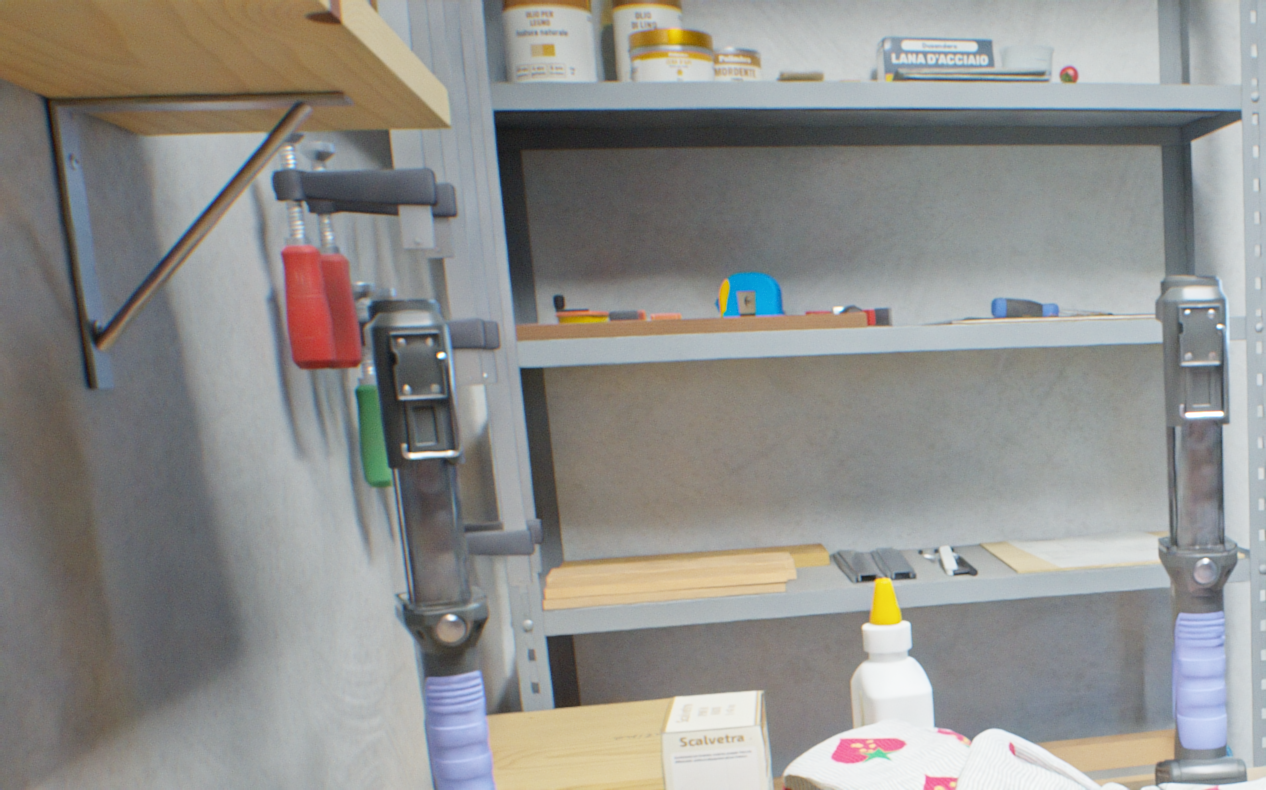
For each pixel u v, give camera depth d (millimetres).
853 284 2091
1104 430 2231
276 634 1011
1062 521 2243
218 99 709
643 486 2072
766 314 1963
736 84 1687
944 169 2091
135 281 795
